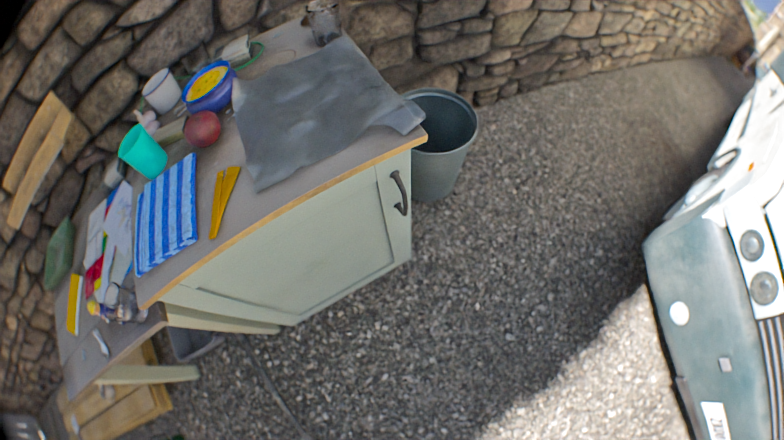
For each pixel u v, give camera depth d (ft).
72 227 1.057
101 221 1.209
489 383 3.520
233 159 1.249
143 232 0.997
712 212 2.027
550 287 4.054
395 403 3.318
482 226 4.266
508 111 5.181
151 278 0.971
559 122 5.259
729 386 1.754
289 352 3.367
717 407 1.905
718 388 1.919
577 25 4.105
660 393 3.564
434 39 3.145
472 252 4.123
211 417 2.790
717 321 1.959
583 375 3.642
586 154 5.034
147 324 1.087
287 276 2.010
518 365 3.632
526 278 4.055
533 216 4.423
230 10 1.417
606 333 3.874
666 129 5.916
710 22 6.359
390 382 3.412
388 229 2.357
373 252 2.715
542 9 3.537
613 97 5.940
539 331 3.816
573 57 5.240
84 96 0.772
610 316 3.989
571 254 4.261
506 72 4.508
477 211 4.352
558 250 4.283
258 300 2.031
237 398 2.985
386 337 3.611
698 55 9.734
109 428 1.593
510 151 4.828
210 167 1.221
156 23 1.023
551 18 3.670
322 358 3.403
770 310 1.333
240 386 3.073
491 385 3.512
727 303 1.847
